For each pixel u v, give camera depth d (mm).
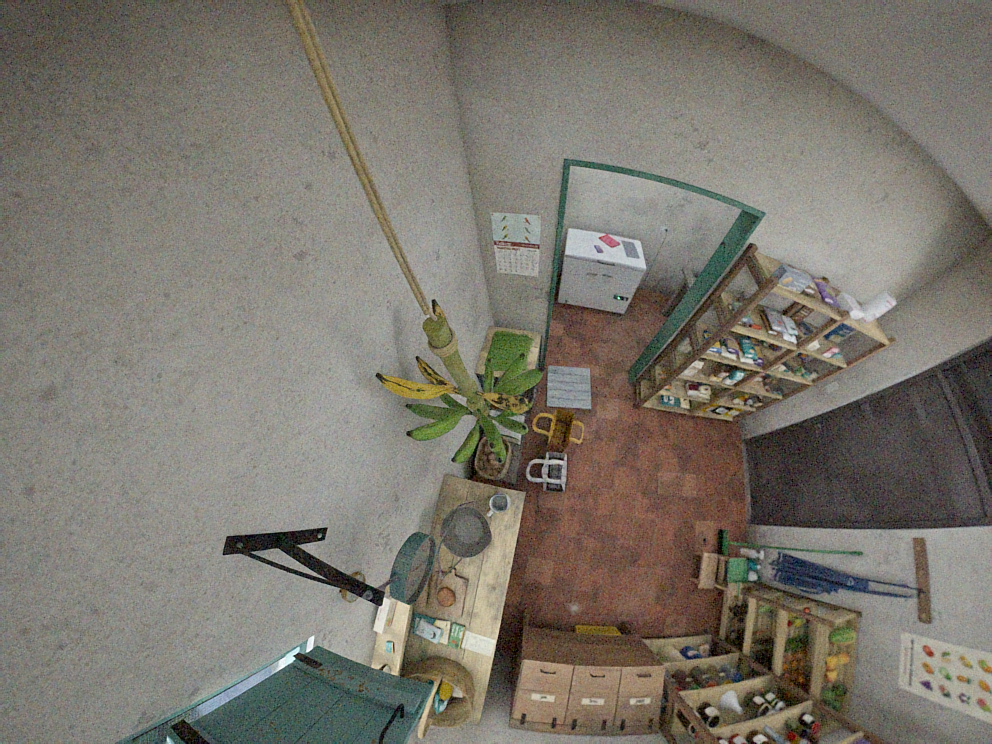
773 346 1442
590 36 429
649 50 425
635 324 3060
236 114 149
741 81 401
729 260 1081
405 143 542
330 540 534
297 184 304
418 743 566
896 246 515
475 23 421
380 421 770
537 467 2302
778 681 657
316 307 444
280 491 386
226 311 251
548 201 1094
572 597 1759
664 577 1782
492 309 2008
